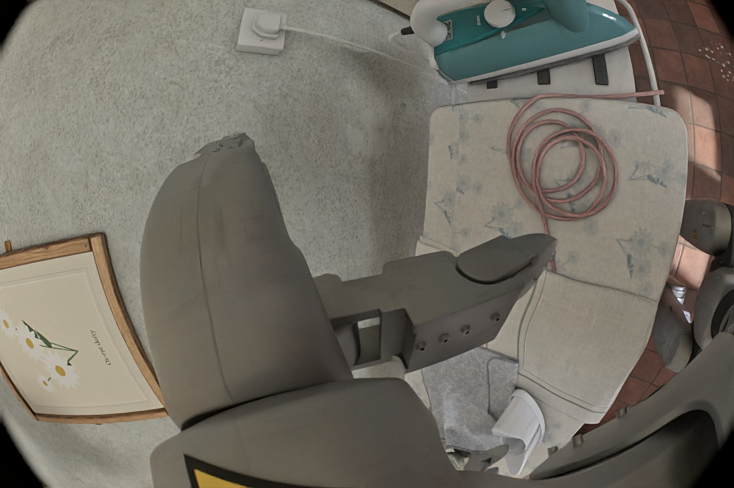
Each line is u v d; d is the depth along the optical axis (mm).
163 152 299
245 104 365
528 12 152
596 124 172
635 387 500
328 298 56
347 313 52
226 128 357
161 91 264
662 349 193
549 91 220
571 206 216
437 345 57
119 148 244
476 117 298
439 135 356
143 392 307
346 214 556
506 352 299
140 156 273
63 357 173
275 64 372
